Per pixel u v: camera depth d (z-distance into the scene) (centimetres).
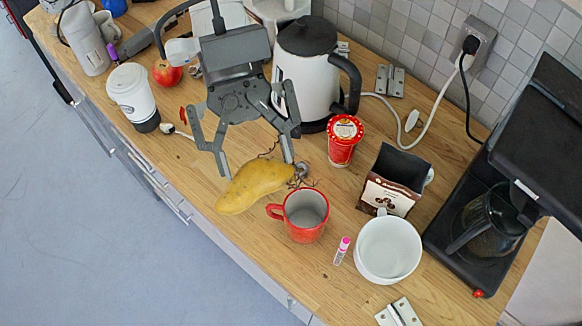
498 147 43.2
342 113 79.8
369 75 93.5
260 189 49.1
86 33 84.8
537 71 48.0
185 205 134.2
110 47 83.0
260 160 49.9
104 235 171.4
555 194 39.6
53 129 203.3
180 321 152.3
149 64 98.0
